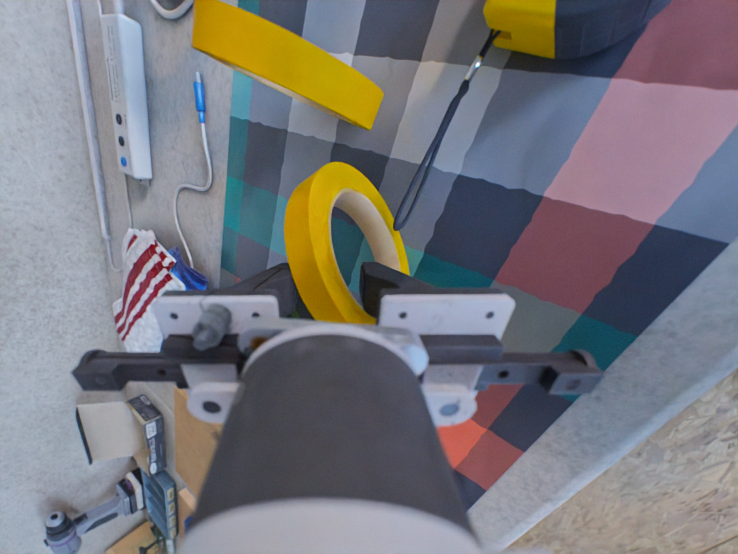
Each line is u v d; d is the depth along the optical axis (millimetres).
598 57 138
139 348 418
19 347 561
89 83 411
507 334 196
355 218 202
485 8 131
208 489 51
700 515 712
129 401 653
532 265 176
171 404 598
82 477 827
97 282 609
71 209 518
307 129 237
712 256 136
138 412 634
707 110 125
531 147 161
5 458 643
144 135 361
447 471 54
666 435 705
